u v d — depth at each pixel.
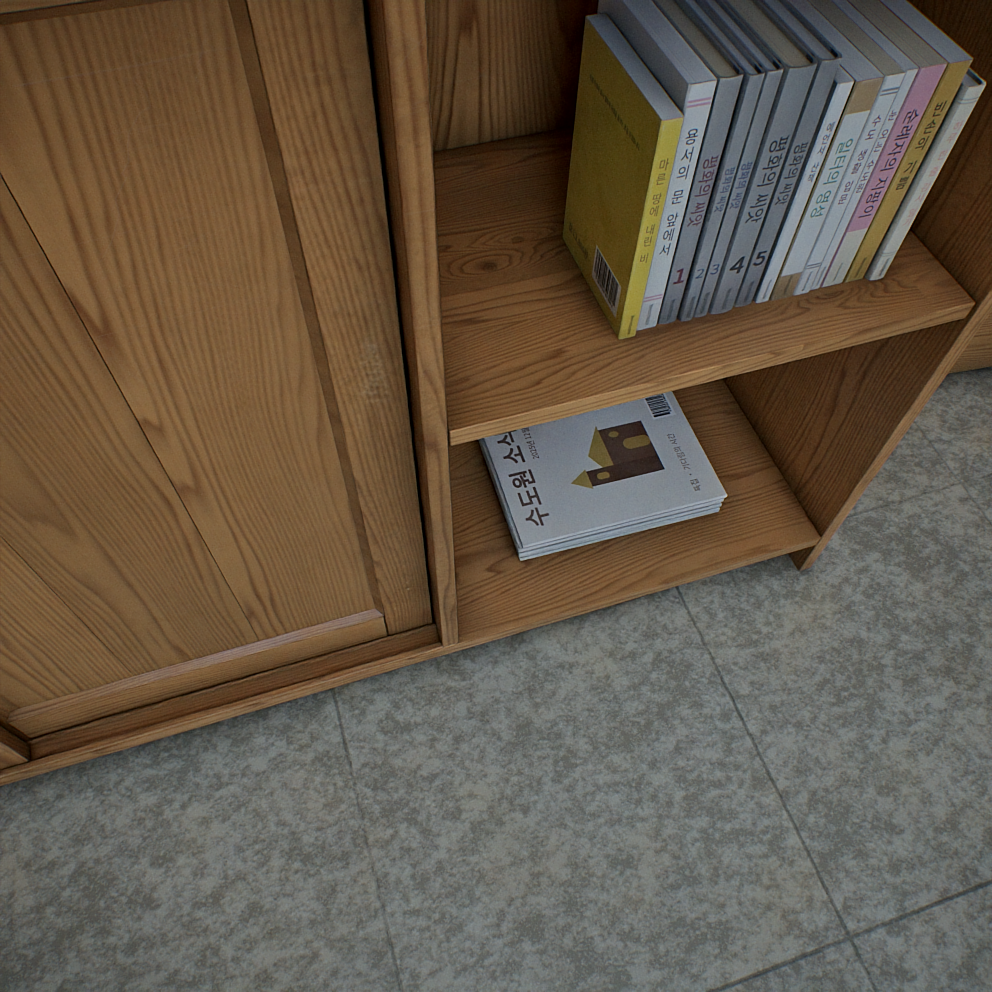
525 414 0.620
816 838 0.903
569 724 0.968
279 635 0.863
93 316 0.475
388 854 0.889
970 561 1.094
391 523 0.737
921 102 0.563
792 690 0.995
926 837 0.906
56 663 0.770
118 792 0.920
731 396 1.127
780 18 0.538
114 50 0.366
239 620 0.811
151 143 0.405
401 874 0.878
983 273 0.677
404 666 1.004
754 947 0.845
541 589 0.964
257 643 0.859
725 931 0.853
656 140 0.517
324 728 0.962
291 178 0.433
